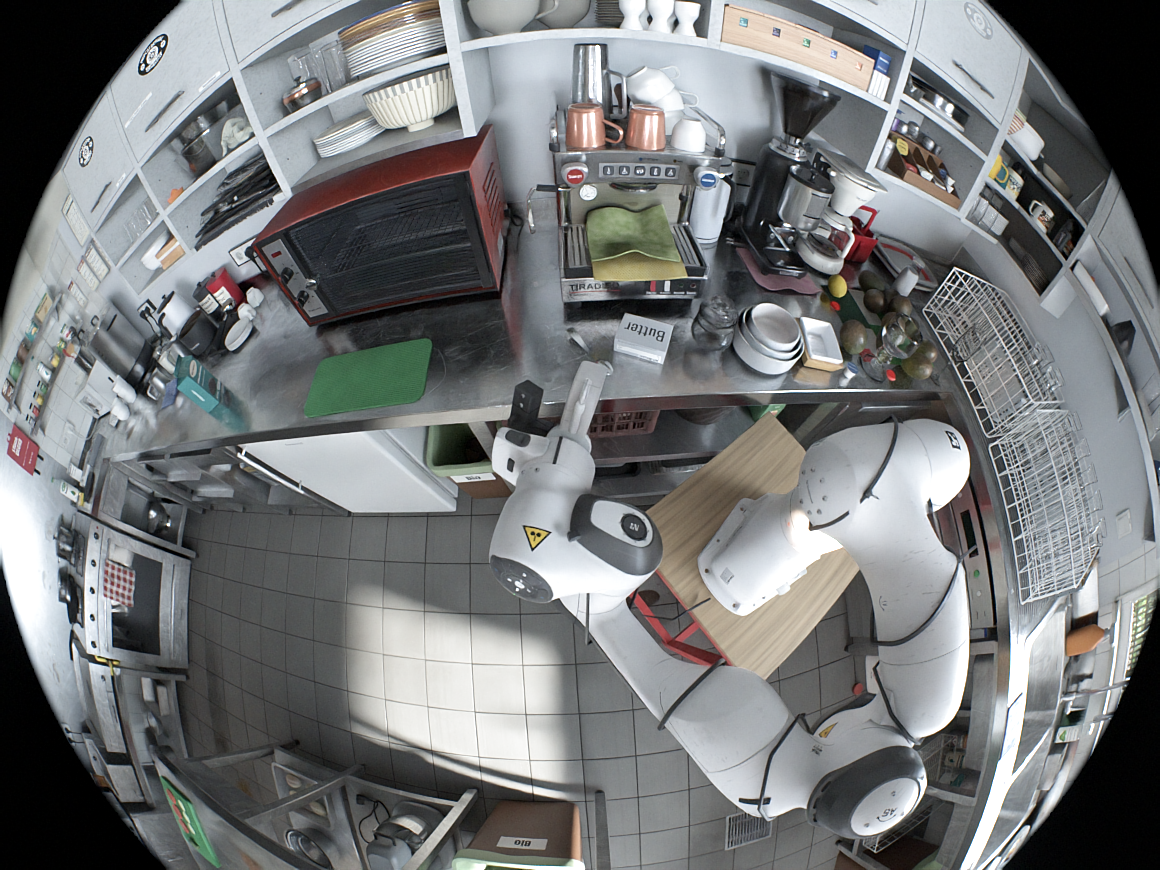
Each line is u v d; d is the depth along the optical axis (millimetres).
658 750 1048
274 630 1204
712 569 573
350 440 818
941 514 733
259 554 1367
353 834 753
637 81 436
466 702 1142
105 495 634
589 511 356
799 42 293
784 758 216
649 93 450
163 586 973
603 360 682
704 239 852
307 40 265
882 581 253
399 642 1237
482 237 635
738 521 608
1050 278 397
